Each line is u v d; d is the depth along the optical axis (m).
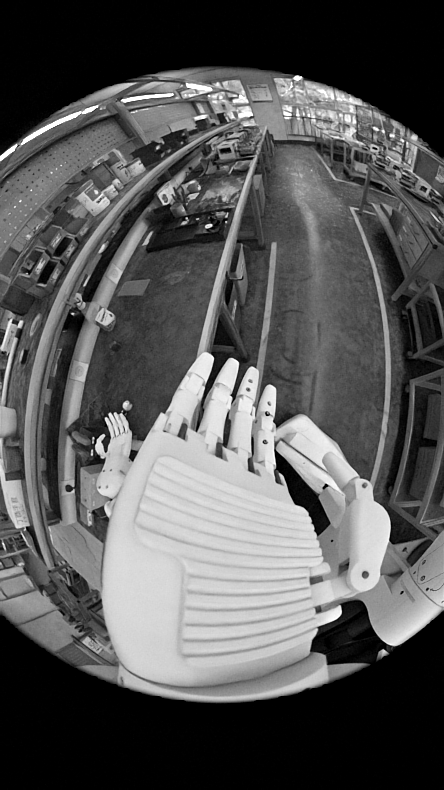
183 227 0.747
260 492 0.067
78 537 0.690
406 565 0.338
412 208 0.399
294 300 1.352
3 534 0.234
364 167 0.990
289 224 1.491
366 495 0.068
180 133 0.475
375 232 1.197
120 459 0.421
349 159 1.450
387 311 1.108
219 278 0.632
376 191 1.215
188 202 0.765
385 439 0.994
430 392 0.779
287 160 1.801
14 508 0.275
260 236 1.363
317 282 1.320
